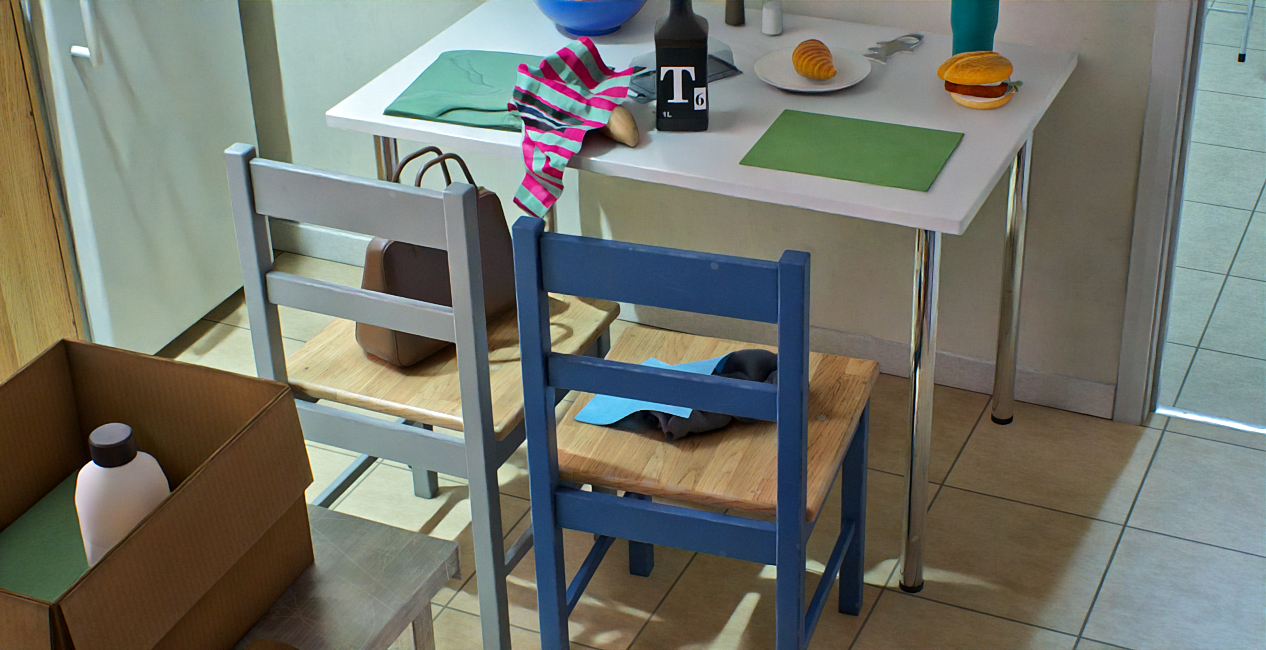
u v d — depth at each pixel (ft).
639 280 8.300
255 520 5.711
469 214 8.723
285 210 9.185
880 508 11.275
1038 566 10.743
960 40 10.618
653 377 8.523
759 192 9.593
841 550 9.872
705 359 9.873
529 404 8.790
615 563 10.901
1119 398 11.903
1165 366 12.539
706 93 10.078
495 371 9.841
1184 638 10.162
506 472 11.734
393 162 10.781
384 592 6.023
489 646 9.949
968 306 12.115
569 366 8.648
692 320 13.047
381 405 9.638
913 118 10.233
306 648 5.798
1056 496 11.319
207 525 5.501
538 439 8.871
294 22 13.380
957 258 11.989
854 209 9.403
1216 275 13.574
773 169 9.740
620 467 9.044
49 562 5.844
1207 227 14.212
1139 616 10.333
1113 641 10.161
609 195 12.910
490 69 10.971
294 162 13.982
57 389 6.158
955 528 11.079
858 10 11.494
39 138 11.659
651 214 12.834
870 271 12.306
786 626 8.917
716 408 8.490
